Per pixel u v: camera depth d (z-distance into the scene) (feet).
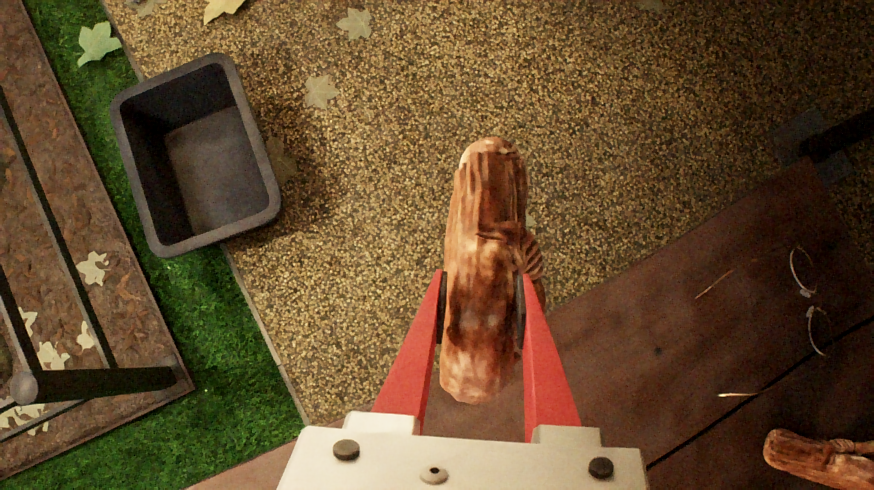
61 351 5.490
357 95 4.949
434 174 4.751
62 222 5.561
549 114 4.503
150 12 5.489
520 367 2.243
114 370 4.282
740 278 1.979
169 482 5.251
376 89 4.908
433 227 4.735
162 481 5.251
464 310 0.846
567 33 4.467
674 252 2.078
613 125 4.343
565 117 4.464
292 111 5.093
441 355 0.839
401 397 0.627
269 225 5.062
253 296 5.105
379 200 4.863
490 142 1.211
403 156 4.825
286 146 5.093
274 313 5.050
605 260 4.335
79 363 5.441
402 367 0.674
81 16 5.718
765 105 3.902
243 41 5.241
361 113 4.934
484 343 0.797
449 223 1.025
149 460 5.270
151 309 5.296
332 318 4.920
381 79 4.899
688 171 4.136
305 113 5.062
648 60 4.251
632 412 2.101
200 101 5.057
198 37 5.357
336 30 5.021
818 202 1.865
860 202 3.621
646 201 4.246
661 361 2.076
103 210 5.467
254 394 5.088
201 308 5.256
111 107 4.817
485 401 0.800
